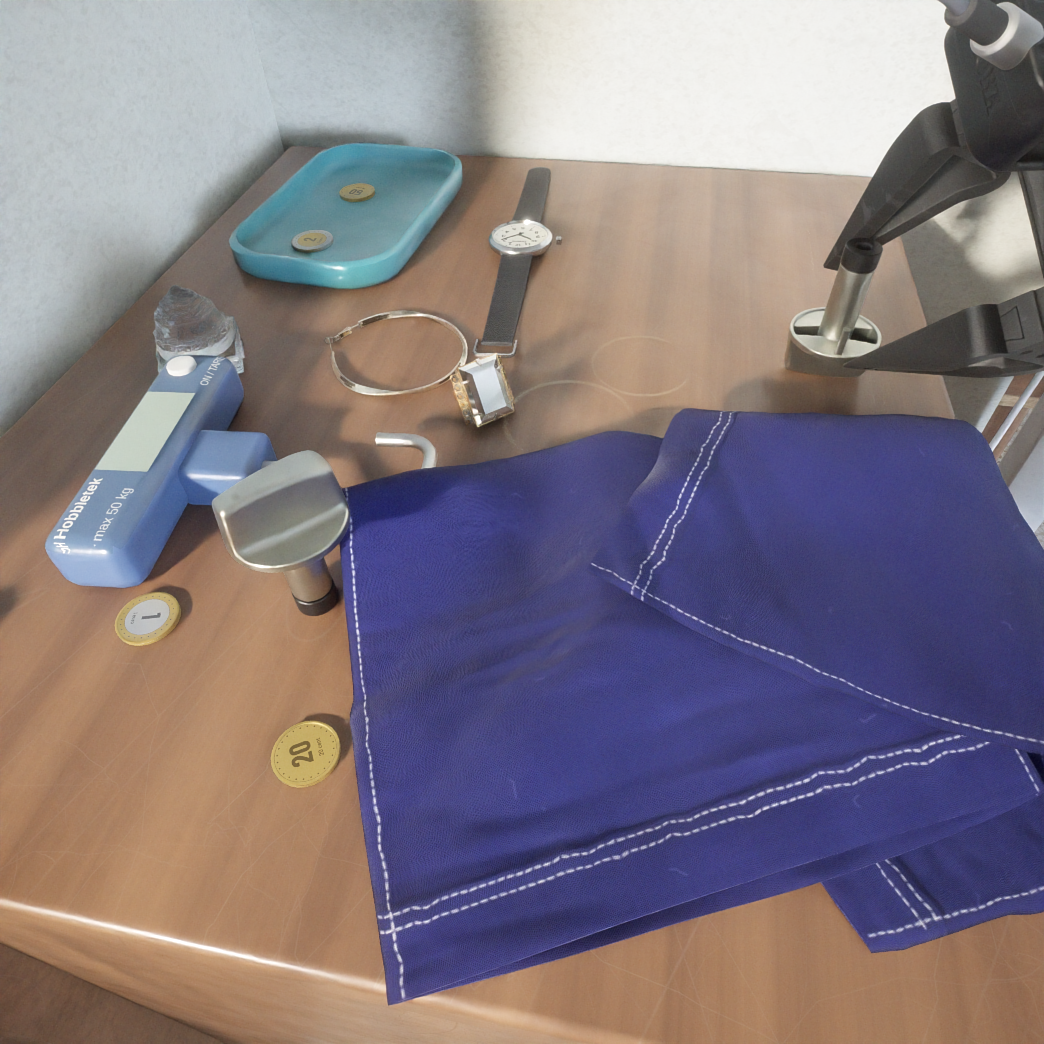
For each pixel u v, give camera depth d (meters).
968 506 0.270
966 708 0.226
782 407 0.354
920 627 0.247
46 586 0.292
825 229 0.471
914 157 0.291
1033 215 0.265
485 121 0.555
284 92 0.567
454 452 0.339
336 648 0.269
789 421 0.299
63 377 0.385
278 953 0.204
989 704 0.225
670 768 0.231
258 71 0.552
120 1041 0.511
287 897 0.213
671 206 0.497
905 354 0.305
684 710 0.239
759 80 0.501
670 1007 0.193
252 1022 0.450
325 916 0.209
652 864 0.214
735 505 0.283
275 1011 0.376
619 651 0.247
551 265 0.449
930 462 0.280
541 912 0.206
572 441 0.321
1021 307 0.265
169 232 0.476
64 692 0.260
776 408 0.354
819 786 0.223
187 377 0.335
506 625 0.267
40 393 0.391
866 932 0.201
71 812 0.231
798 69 0.492
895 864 0.212
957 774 0.224
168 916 0.210
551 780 0.229
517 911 0.207
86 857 0.222
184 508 0.313
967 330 0.274
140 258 0.453
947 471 0.278
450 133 0.566
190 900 0.213
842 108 0.504
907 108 0.497
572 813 0.224
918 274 0.577
